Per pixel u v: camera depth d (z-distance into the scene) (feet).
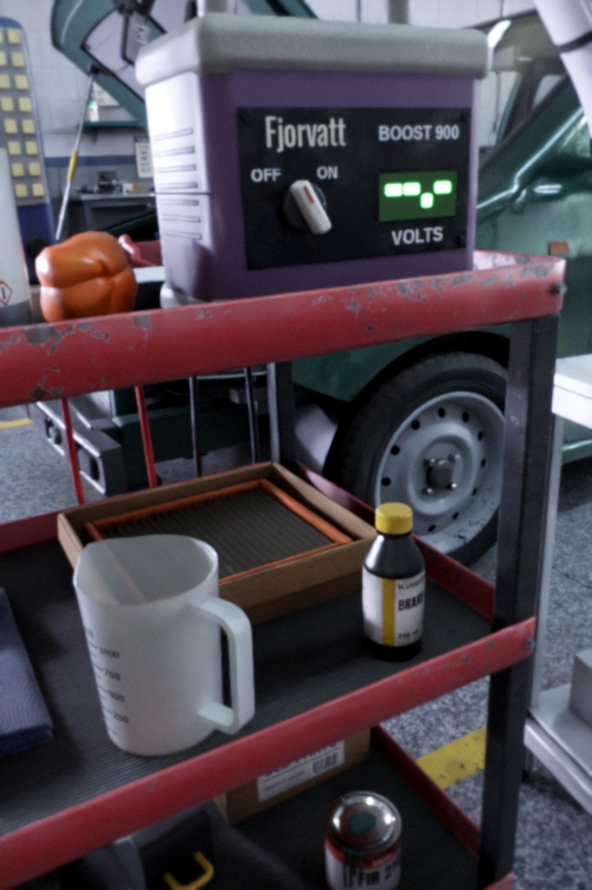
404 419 5.183
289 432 3.535
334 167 1.630
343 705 1.976
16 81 1.813
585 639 5.159
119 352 1.400
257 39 1.459
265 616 2.533
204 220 1.586
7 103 1.810
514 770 2.496
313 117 1.572
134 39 2.237
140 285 2.104
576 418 3.032
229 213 1.553
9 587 2.827
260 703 2.145
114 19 6.346
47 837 1.639
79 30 6.969
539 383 2.007
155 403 6.899
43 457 9.084
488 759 2.524
